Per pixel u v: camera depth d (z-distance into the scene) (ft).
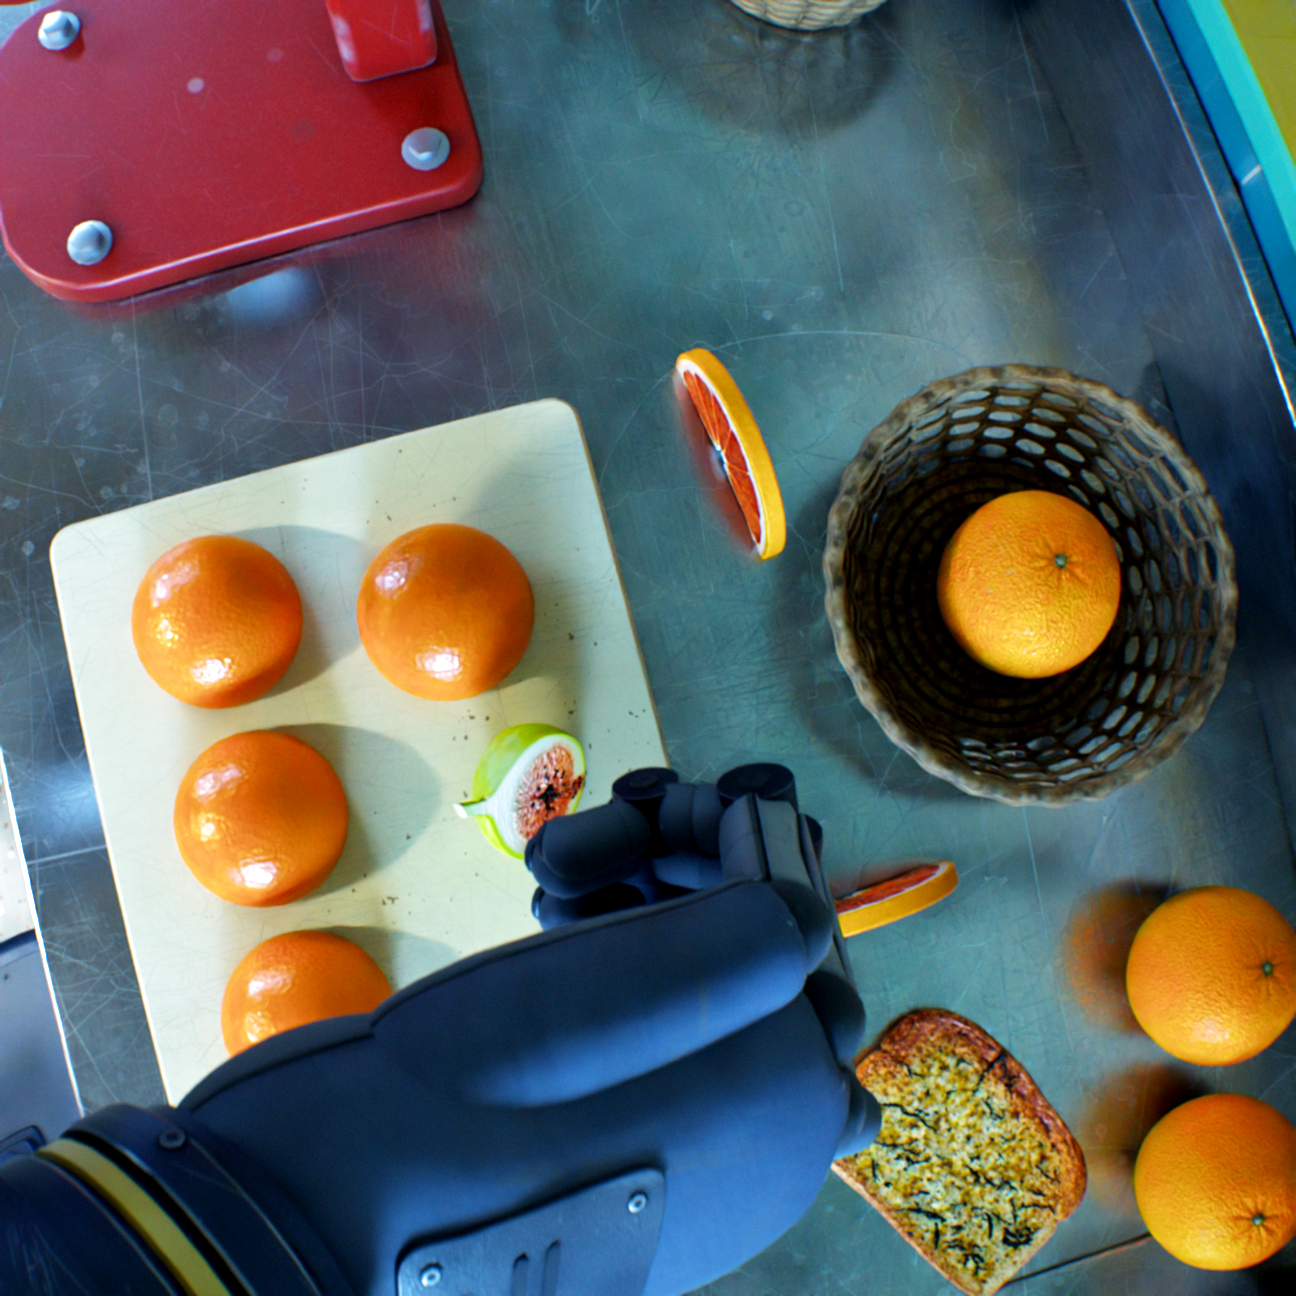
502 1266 0.499
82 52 1.805
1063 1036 1.653
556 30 1.847
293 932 1.645
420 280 1.810
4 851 4.726
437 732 1.680
